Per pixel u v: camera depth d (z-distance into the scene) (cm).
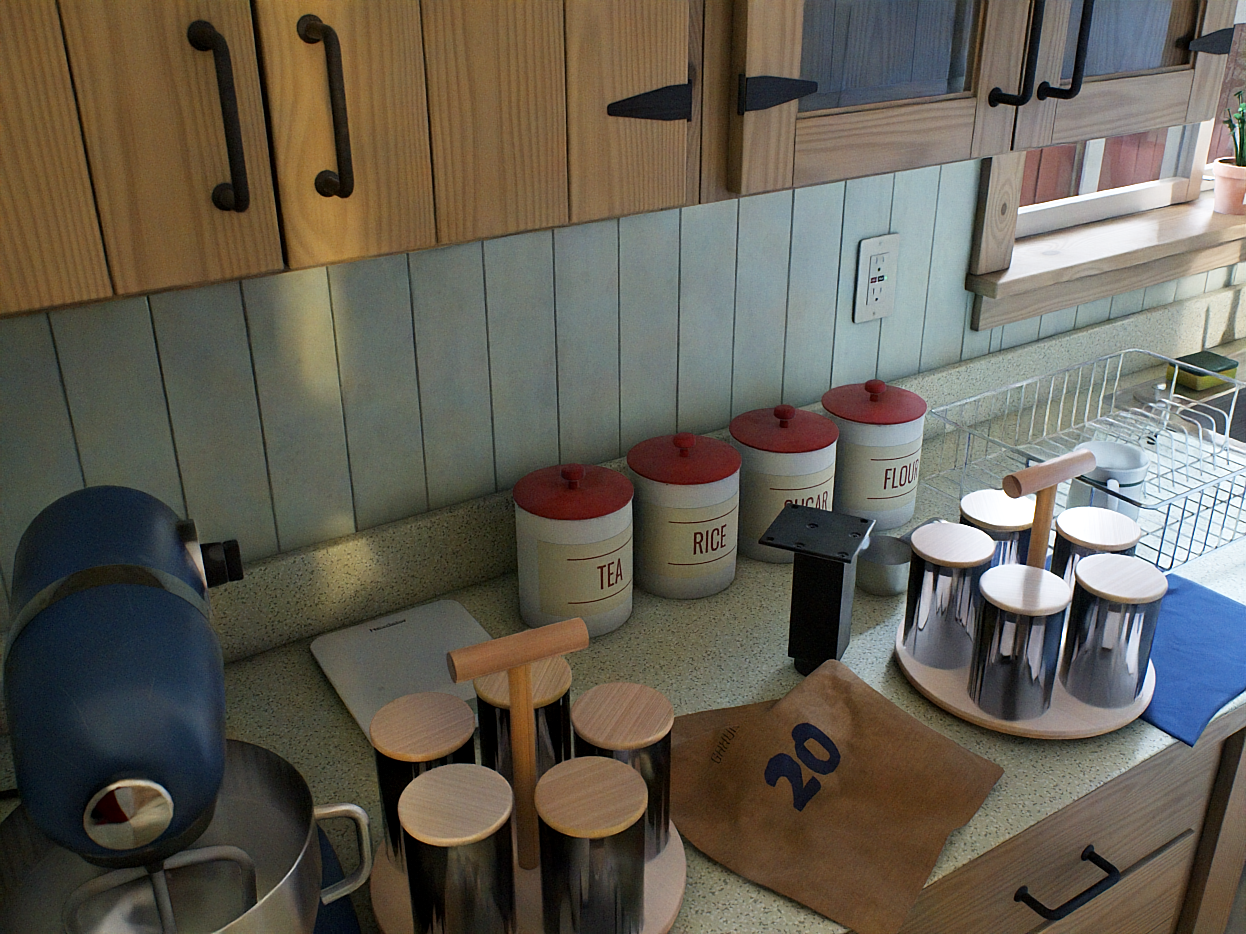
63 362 107.0
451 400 130.5
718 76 95.5
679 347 145.5
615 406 143.3
